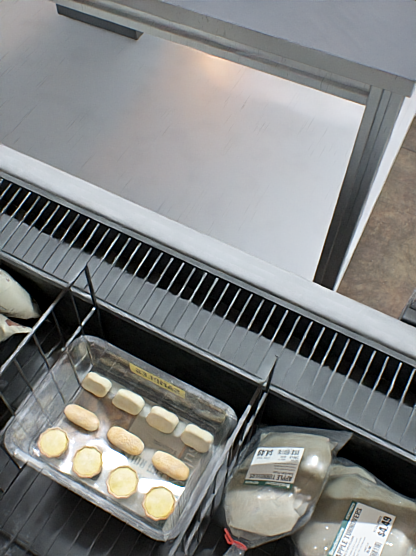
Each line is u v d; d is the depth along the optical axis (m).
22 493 0.949
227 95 1.774
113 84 1.790
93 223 1.057
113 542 0.914
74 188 0.732
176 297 0.978
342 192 1.043
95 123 1.703
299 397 0.901
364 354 0.950
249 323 1.026
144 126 1.700
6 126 1.690
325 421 0.886
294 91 1.788
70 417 0.888
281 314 0.980
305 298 0.657
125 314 0.968
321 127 1.710
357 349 0.949
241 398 0.975
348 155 1.654
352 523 0.772
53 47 1.876
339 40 0.854
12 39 1.893
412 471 0.871
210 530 0.948
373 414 0.945
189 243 0.692
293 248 1.485
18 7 1.981
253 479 0.834
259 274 0.671
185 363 0.979
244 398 0.969
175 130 1.694
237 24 0.869
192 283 1.046
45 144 1.656
